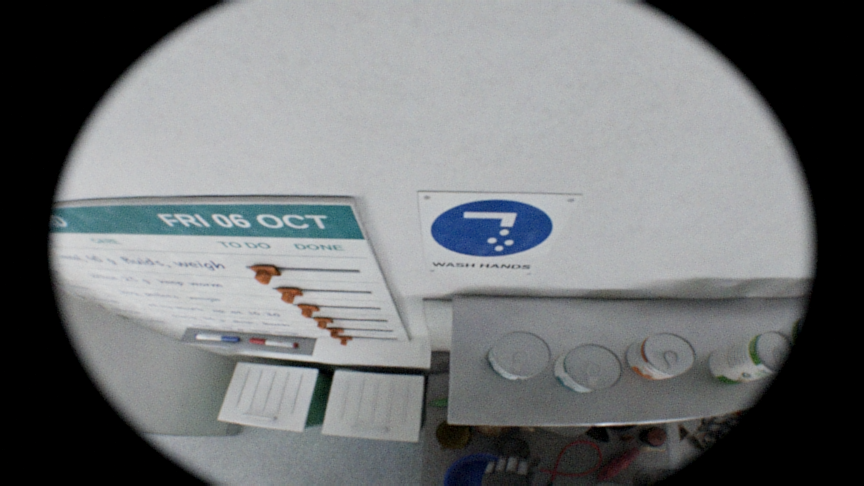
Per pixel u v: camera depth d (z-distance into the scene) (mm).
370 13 161
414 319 692
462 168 274
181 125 238
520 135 239
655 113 210
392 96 213
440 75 197
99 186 312
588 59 179
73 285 627
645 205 304
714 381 417
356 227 342
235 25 164
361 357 1191
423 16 163
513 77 195
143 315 803
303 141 254
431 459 759
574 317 502
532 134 237
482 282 493
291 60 189
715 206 296
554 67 187
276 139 252
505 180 285
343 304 580
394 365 1332
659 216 318
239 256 421
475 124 232
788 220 304
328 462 1426
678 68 176
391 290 543
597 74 188
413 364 1278
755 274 428
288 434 1517
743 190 271
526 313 509
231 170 287
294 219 333
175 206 320
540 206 311
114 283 573
